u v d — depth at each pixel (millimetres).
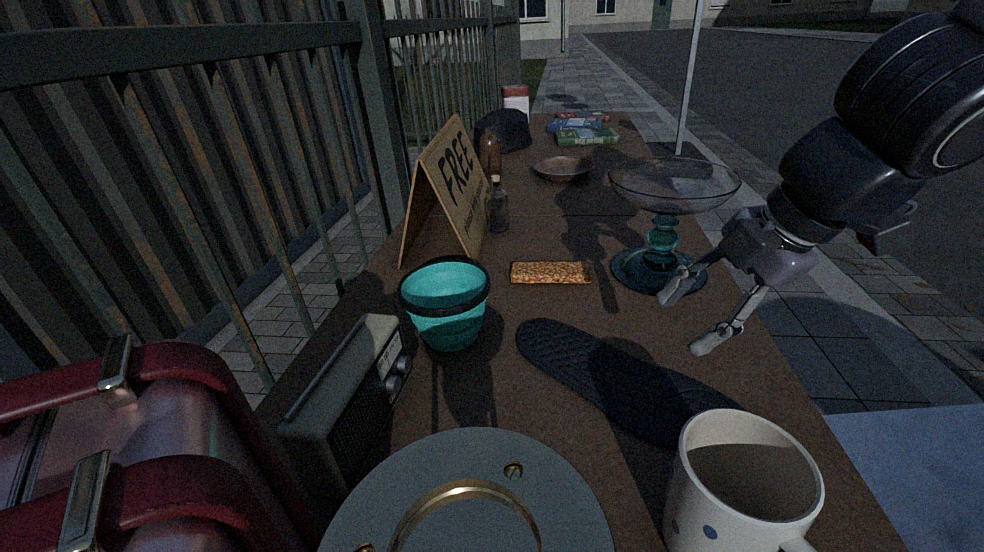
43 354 1167
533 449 178
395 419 412
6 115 1065
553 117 1581
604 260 654
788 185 273
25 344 1127
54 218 314
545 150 1200
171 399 180
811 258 263
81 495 126
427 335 475
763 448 282
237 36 482
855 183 213
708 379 434
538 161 1035
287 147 2211
